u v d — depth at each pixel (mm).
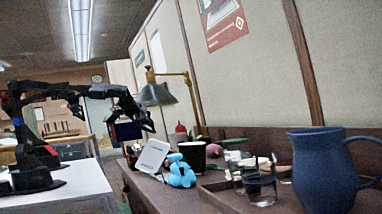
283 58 971
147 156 1172
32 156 1041
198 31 1564
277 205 604
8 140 5618
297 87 939
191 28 1643
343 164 491
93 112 12503
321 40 793
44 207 829
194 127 1829
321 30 782
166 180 977
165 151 1170
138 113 1160
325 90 825
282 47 962
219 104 1522
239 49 1222
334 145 495
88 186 982
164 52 2218
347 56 722
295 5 850
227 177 912
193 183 896
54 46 5881
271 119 1117
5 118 7934
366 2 626
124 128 2399
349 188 487
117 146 10569
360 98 714
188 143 1009
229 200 689
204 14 1446
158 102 1218
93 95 1024
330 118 829
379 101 662
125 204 2092
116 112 1093
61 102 8333
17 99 1033
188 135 1751
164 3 1983
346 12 687
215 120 1610
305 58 863
